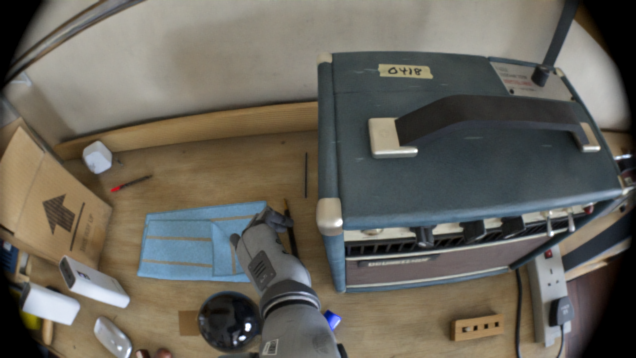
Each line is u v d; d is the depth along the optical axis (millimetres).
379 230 207
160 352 361
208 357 383
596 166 163
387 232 216
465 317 374
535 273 363
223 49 462
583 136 159
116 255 494
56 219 378
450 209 167
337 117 216
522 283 381
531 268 378
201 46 451
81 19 185
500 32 393
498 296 380
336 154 199
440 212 167
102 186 599
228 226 506
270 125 588
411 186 178
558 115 155
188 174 582
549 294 331
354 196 179
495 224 212
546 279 346
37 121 558
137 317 422
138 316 423
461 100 169
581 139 163
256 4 388
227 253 476
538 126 157
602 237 271
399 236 224
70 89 487
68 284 313
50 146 670
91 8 181
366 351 372
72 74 451
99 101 538
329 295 427
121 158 640
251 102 581
